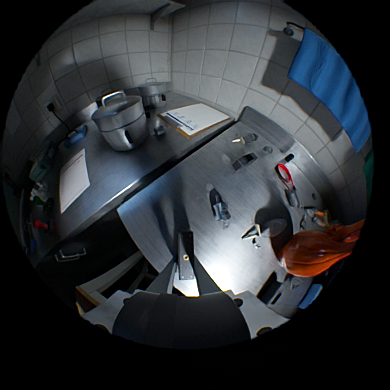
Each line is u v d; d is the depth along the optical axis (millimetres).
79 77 163
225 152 259
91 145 237
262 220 148
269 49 111
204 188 190
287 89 170
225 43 198
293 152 261
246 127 376
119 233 375
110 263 449
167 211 156
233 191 189
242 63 229
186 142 269
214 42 219
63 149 213
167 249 116
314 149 177
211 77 377
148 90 322
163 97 373
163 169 240
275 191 191
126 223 132
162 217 149
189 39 261
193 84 483
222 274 89
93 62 164
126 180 183
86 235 159
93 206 134
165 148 248
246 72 248
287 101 197
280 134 281
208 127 324
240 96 343
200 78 424
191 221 149
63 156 192
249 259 101
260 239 123
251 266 91
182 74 480
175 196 175
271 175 223
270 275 65
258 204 171
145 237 124
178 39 287
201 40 239
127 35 156
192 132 293
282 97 205
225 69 299
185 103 471
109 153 223
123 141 203
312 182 207
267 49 117
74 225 93
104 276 93
